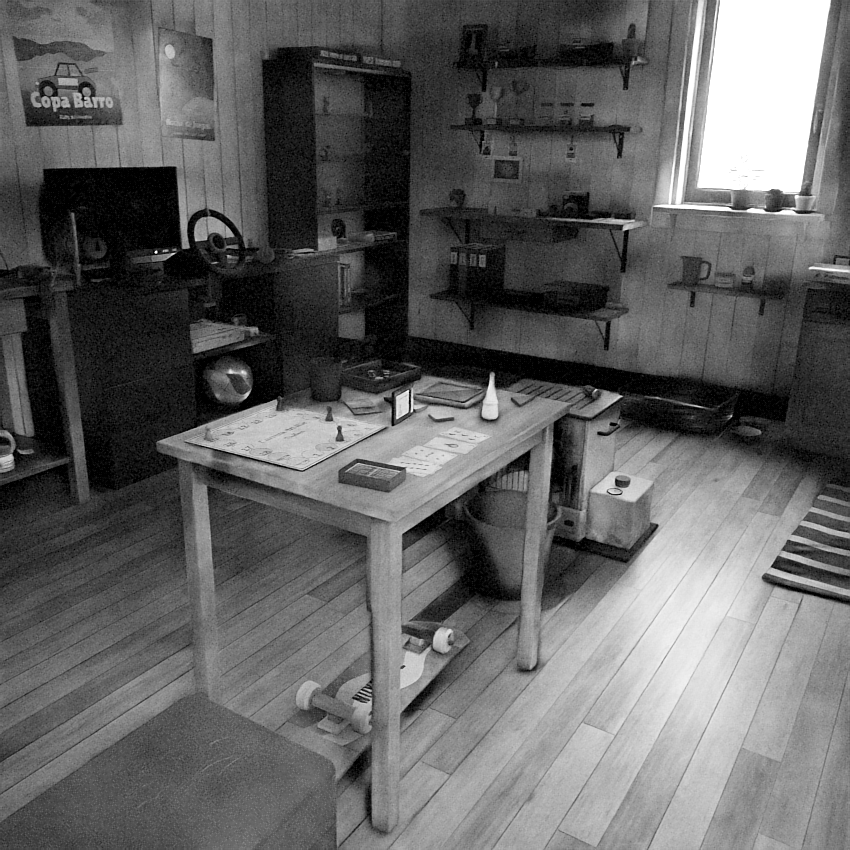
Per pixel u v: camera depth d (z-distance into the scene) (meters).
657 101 3.896
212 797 1.324
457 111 4.455
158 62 3.402
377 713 1.494
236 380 3.566
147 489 3.058
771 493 3.133
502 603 2.355
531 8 4.099
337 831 1.572
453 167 4.552
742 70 3.700
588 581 2.481
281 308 3.568
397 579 1.416
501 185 4.427
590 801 1.656
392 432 1.665
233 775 1.370
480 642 2.171
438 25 4.385
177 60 3.476
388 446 1.590
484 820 1.604
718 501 3.053
